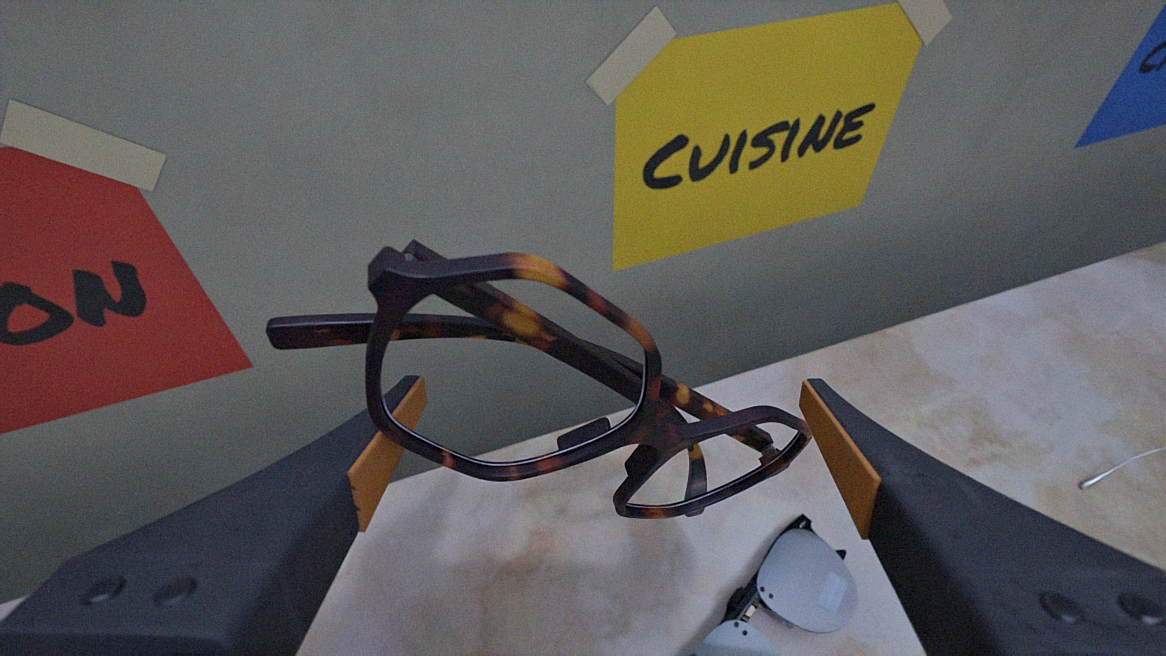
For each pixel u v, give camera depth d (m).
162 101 0.243
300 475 0.102
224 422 0.370
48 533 0.377
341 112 0.272
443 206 0.325
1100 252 0.689
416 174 0.306
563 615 0.317
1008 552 0.083
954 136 0.448
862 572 0.333
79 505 0.371
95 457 0.351
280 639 0.083
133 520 0.398
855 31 0.349
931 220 0.513
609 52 0.301
